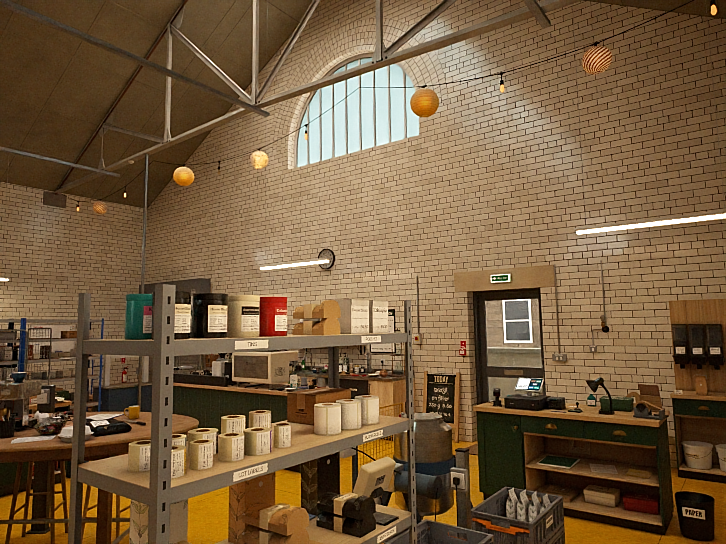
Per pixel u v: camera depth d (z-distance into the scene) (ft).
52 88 31.063
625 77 22.196
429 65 28.123
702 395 18.570
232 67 35.139
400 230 28.420
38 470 14.742
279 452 5.365
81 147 35.590
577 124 23.235
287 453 5.317
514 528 10.167
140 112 35.152
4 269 35.019
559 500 11.341
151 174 40.526
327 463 7.235
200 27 31.674
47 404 14.941
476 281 25.518
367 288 29.444
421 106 19.506
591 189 22.664
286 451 5.405
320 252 31.579
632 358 21.204
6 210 35.383
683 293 20.322
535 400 16.589
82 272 39.104
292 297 32.884
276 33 34.291
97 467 4.879
